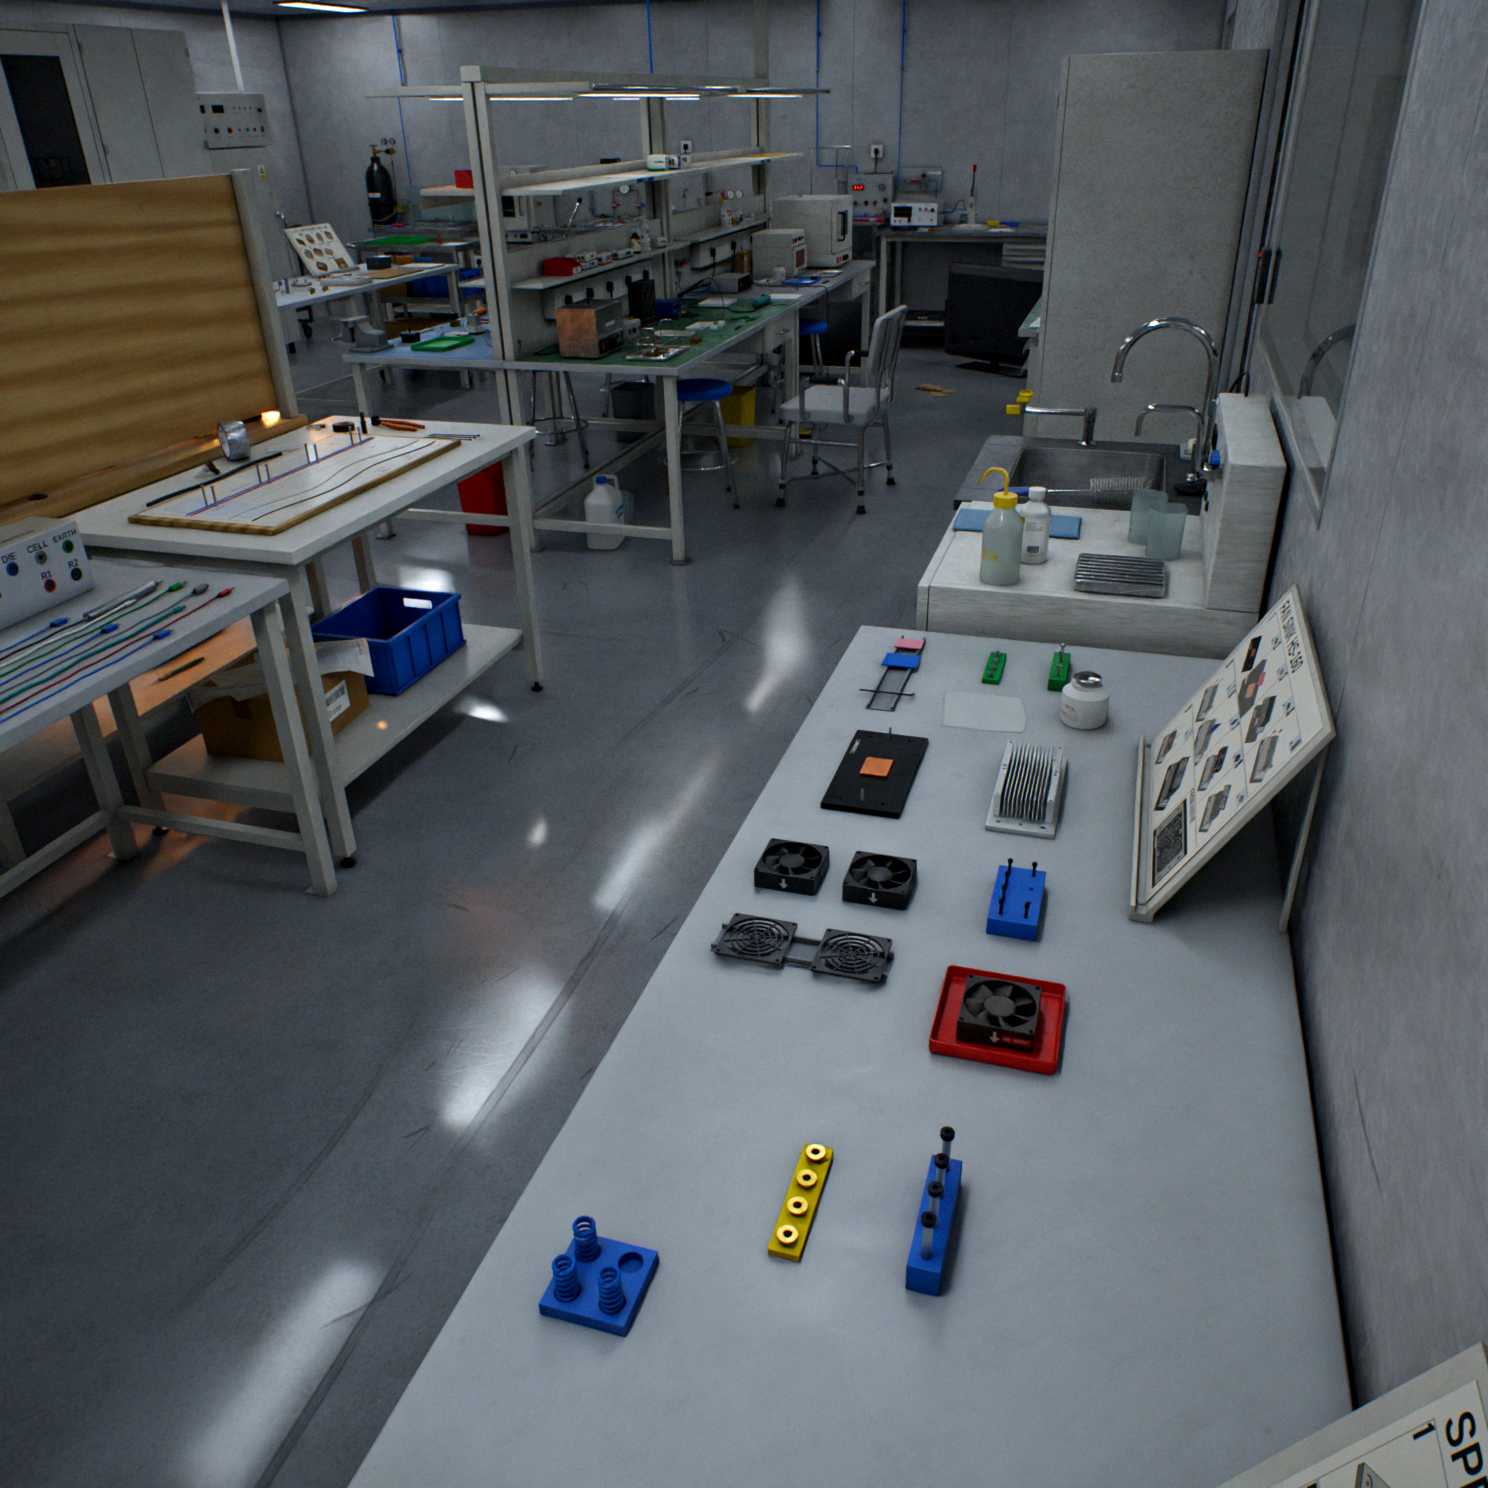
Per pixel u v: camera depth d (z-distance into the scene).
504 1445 0.891
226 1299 1.926
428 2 9.300
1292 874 1.381
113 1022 2.524
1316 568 1.614
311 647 2.764
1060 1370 0.935
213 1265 1.983
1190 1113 1.168
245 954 2.721
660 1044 1.270
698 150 9.639
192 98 7.850
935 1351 0.951
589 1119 1.178
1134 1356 0.944
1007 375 8.269
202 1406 1.766
